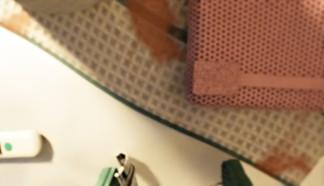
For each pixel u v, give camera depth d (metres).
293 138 0.169
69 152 0.193
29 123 0.191
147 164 0.189
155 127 0.181
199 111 0.172
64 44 0.171
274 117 0.167
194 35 0.142
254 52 0.138
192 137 0.180
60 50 0.172
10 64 0.181
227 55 0.141
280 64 0.138
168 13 0.160
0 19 0.171
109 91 0.176
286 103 0.144
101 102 0.181
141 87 0.173
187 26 0.160
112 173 0.171
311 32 0.132
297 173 0.175
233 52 0.140
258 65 0.140
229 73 0.140
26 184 0.205
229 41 0.138
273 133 0.170
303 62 0.136
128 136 0.185
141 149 0.186
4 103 0.190
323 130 0.165
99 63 0.172
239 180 0.138
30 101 0.187
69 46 0.171
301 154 0.171
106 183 0.159
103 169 0.178
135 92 0.174
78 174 0.197
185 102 0.172
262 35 0.135
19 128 0.193
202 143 0.180
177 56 0.165
